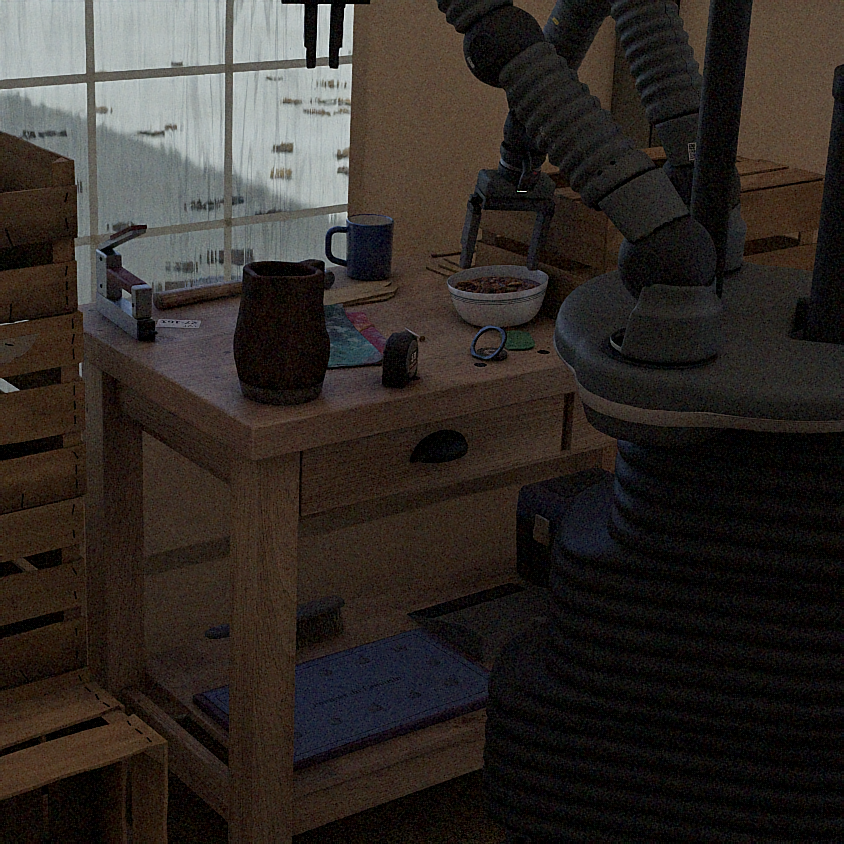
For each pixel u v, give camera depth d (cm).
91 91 286.7
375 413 247.4
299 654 308.2
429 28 322.6
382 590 333.0
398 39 319.1
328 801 274.2
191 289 285.1
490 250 295.4
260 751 259.8
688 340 200.1
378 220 306.1
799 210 300.2
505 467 275.3
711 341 202.3
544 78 203.3
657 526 218.1
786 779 229.3
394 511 352.5
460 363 263.9
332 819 275.9
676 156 235.2
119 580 291.1
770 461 211.4
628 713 229.4
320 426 242.4
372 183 325.2
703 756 231.5
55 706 228.7
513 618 323.7
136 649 297.3
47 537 255.3
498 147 340.6
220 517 327.6
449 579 338.7
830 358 207.5
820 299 215.2
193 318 278.8
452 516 362.8
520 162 267.7
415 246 335.9
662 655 226.5
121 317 271.8
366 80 317.2
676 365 201.5
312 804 272.4
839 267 212.6
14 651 257.7
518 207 272.6
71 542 258.0
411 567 360.2
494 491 367.5
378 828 303.7
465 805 311.5
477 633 308.0
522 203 272.5
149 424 272.4
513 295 275.1
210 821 303.5
